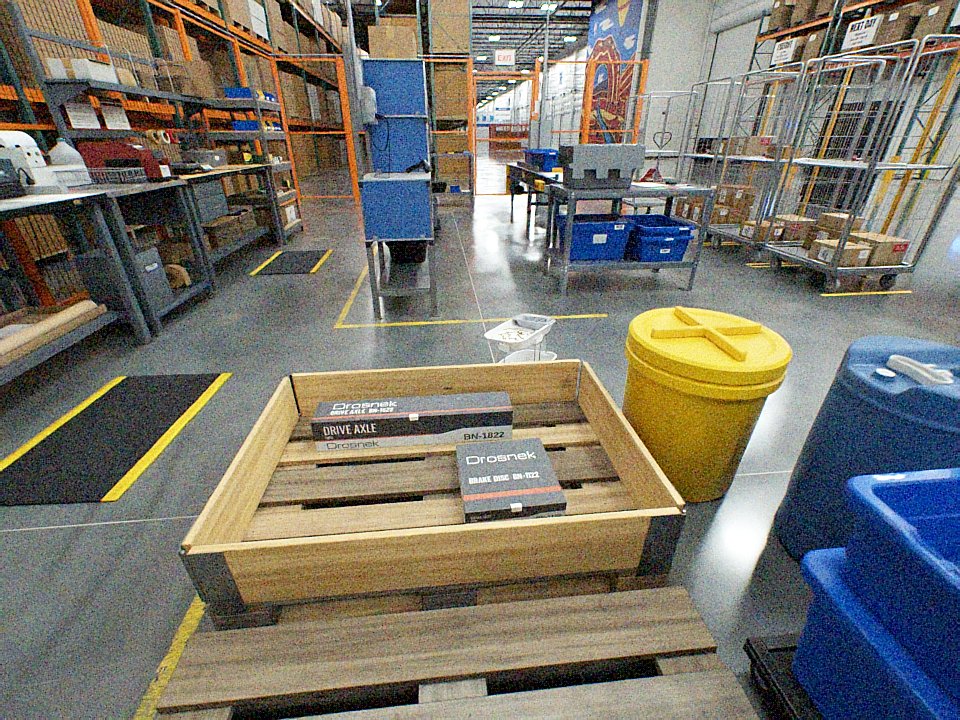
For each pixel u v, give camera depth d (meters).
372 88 2.869
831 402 1.142
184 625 1.123
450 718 0.824
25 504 1.495
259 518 1.260
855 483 0.707
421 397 1.605
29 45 2.668
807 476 1.213
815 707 0.851
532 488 1.273
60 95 2.810
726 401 1.268
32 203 1.943
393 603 1.150
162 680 1.009
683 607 1.014
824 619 0.793
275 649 0.937
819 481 1.170
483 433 1.558
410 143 3.043
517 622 0.985
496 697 0.854
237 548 0.944
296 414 1.678
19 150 2.241
